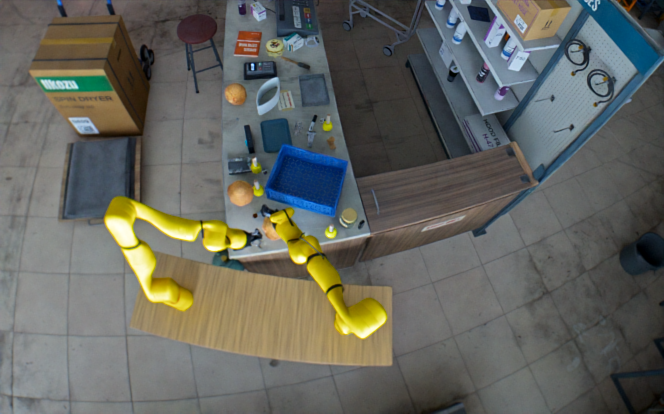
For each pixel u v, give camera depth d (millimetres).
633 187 3108
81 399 855
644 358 1806
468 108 2811
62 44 1764
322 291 1333
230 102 1802
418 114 3263
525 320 2006
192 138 2443
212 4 3589
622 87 1748
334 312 1272
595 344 1895
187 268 1211
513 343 1863
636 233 2704
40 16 2668
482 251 2384
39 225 1472
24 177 1635
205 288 1174
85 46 1829
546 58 2282
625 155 3415
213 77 2931
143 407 990
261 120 1819
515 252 2422
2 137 1733
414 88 3491
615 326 2014
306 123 1891
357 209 1596
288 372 1449
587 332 1968
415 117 3228
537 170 1950
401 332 1814
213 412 1125
